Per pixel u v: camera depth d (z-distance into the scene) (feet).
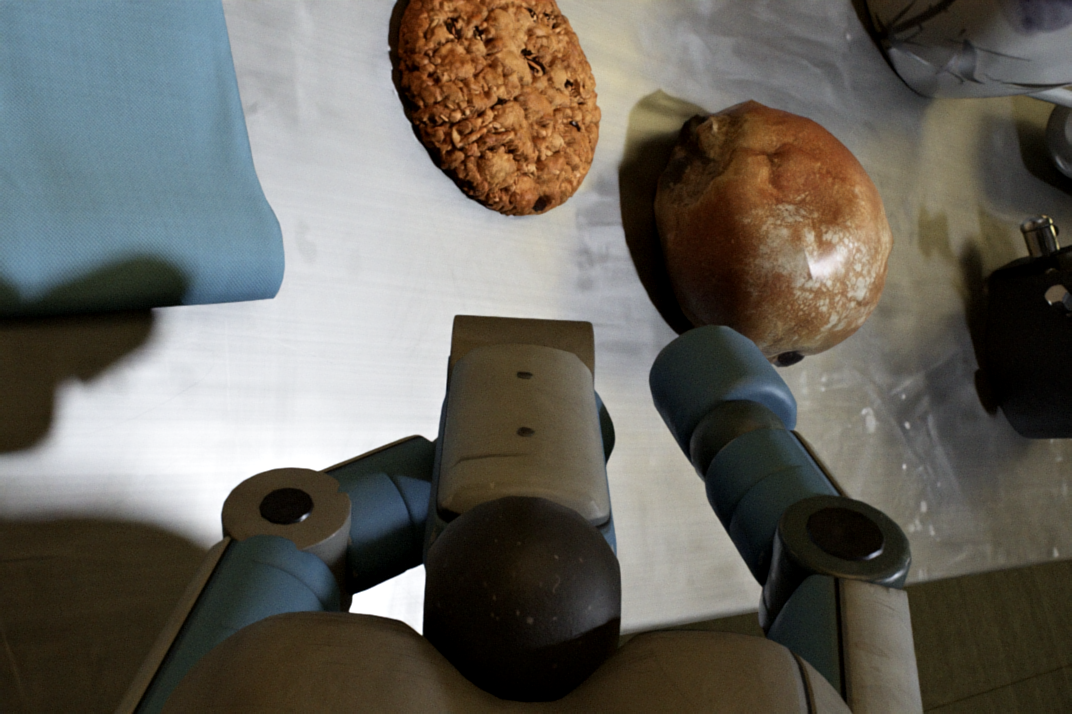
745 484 0.694
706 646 0.397
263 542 0.609
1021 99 2.433
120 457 0.916
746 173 1.390
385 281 1.140
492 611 0.395
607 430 0.741
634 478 1.346
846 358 1.738
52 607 0.858
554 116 1.289
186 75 0.995
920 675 7.266
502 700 0.396
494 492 0.438
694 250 1.394
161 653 0.552
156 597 0.915
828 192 1.404
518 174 1.248
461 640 0.400
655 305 1.437
